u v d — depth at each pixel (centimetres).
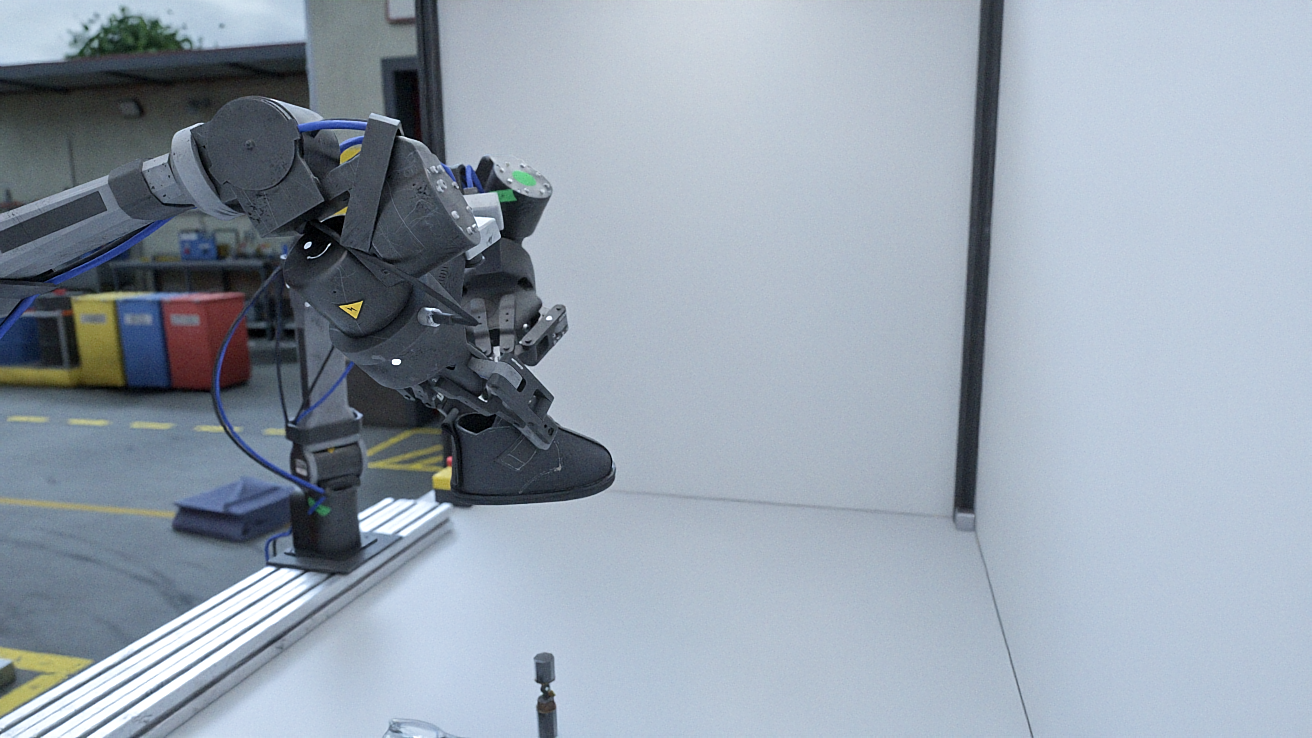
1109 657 53.7
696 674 89.0
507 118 141.4
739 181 133.2
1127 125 54.2
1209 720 37.5
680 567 116.4
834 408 136.1
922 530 128.7
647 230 138.7
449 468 146.0
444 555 121.5
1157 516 45.7
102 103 947.1
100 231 48.0
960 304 128.0
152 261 913.7
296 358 773.4
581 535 128.6
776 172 131.5
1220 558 37.1
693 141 134.0
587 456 63.9
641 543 125.2
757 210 133.4
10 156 988.9
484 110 142.2
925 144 125.0
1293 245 31.5
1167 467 44.4
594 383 146.3
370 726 80.4
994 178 120.7
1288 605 30.8
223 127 45.5
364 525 122.8
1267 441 33.0
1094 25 63.8
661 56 132.8
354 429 110.3
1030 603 81.3
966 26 120.6
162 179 46.7
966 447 129.4
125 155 953.2
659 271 139.5
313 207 46.5
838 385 135.2
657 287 140.1
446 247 47.4
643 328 142.0
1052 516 72.9
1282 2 32.9
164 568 304.0
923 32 122.2
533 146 141.1
